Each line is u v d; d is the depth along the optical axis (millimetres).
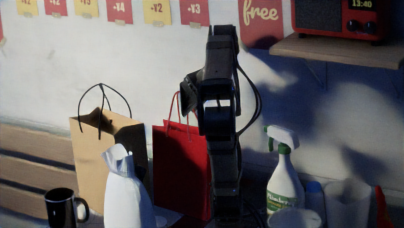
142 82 2274
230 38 1840
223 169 1836
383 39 1784
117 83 2326
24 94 2557
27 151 2565
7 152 2707
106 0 2232
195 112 2214
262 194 2165
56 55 2416
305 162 2083
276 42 1994
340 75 1935
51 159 2516
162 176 2143
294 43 1818
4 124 2596
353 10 1744
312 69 1892
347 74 1923
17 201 2691
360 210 2018
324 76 1956
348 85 1933
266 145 2128
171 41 2167
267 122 2100
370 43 1783
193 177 2077
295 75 2002
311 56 1754
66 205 2053
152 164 2338
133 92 2306
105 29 2275
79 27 2324
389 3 1742
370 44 1776
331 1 1762
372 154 1967
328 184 1923
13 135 2574
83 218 2146
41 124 2557
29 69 2502
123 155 1955
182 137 2066
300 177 2101
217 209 1918
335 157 2028
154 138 2126
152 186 2216
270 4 1963
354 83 1922
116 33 2259
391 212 1970
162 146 2116
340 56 1716
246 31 2029
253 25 2011
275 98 2059
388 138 1927
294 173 1973
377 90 1896
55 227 2074
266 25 1991
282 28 1971
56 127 2525
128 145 2047
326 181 2062
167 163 2120
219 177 1853
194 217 2116
